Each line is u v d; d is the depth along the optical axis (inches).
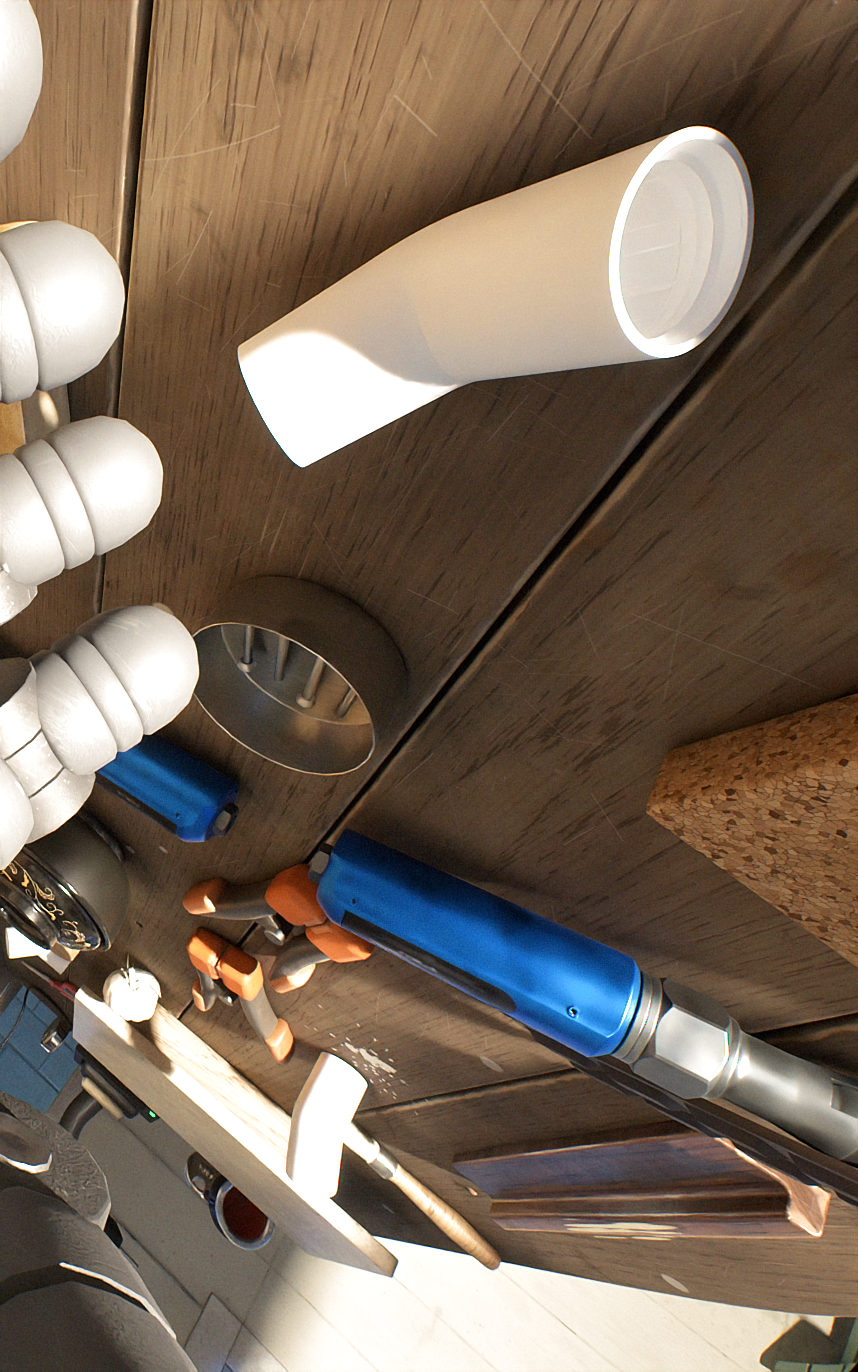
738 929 10.32
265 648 13.02
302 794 15.35
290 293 8.71
